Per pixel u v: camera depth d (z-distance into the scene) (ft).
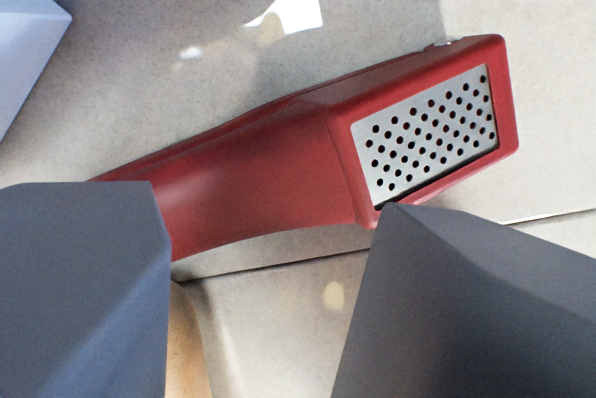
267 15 0.477
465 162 0.420
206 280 0.617
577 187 0.537
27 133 0.542
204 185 0.410
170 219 0.419
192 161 0.414
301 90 0.481
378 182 0.397
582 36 0.471
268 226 0.430
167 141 0.538
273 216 0.421
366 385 0.190
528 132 0.514
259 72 0.501
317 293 0.615
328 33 0.481
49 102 0.526
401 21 0.473
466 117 0.406
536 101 0.499
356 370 0.207
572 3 0.459
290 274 0.605
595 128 0.508
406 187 0.403
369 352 0.191
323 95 0.412
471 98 0.402
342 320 0.631
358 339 0.210
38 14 0.426
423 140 0.395
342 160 0.373
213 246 0.447
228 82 0.507
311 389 0.685
